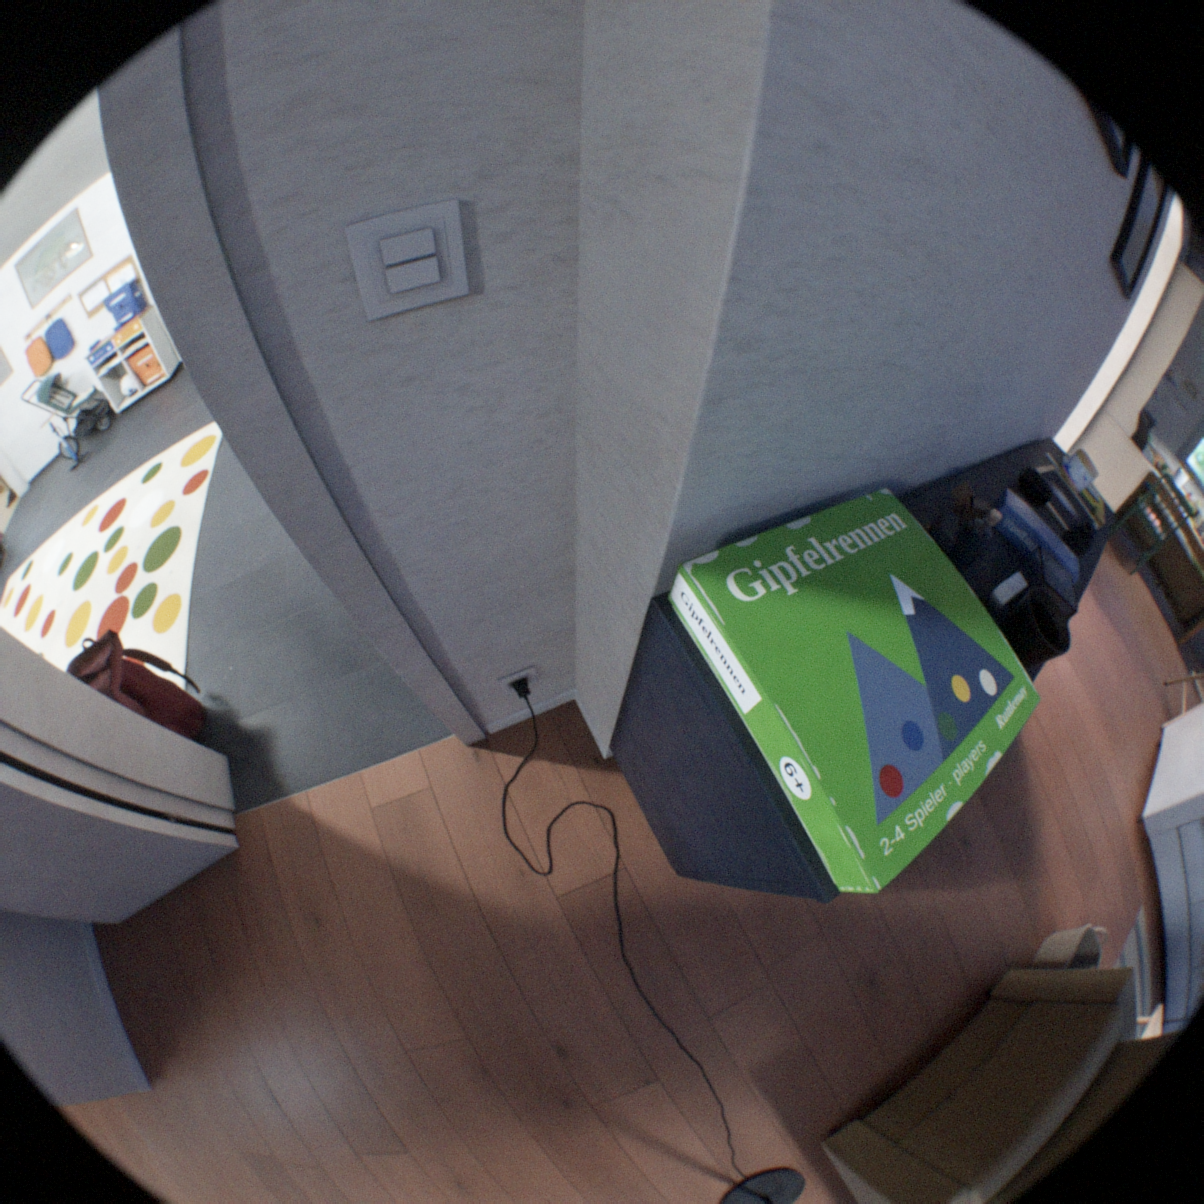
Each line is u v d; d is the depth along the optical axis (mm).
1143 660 1297
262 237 172
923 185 135
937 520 449
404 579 552
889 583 356
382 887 943
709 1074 696
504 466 477
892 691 303
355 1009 752
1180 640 1311
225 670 1219
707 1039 756
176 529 1551
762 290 197
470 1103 636
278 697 1188
